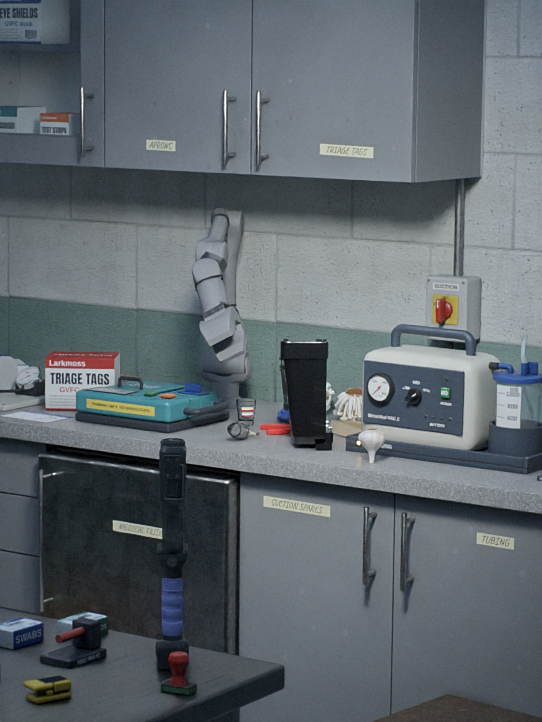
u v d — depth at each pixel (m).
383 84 4.788
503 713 4.442
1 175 5.881
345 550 4.675
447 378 4.637
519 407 4.595
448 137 4.897
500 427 4.608
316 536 4.713
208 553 4.835
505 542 4.449
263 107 4.975
